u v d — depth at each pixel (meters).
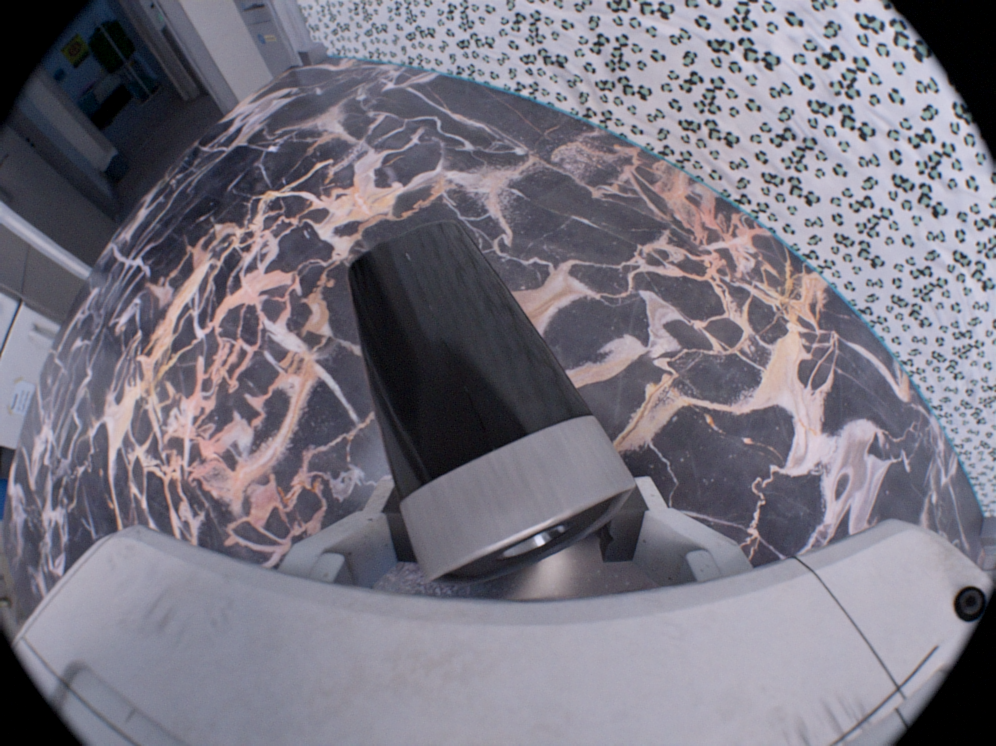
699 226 0.282
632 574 0.209
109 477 0.247
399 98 0.362
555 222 0.288
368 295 0.091
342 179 0.322
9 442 0.475
